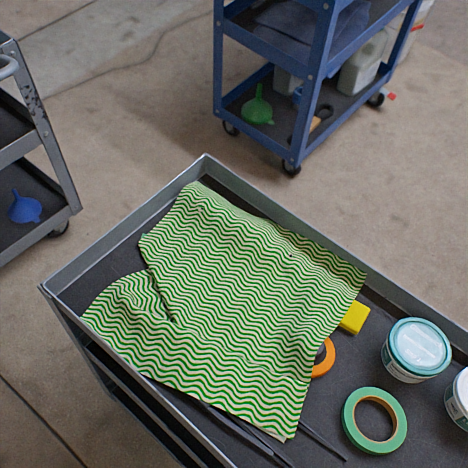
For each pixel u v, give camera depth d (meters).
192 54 2.622
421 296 1.909
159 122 2.345
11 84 2.424
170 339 0.897
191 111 2.396
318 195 2.153
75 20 2.713
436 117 2.446
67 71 2.497
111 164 2.191
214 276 1.005
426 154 2.311
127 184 2.135
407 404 0.888
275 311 0.969
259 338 0.937
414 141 2.353
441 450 0.851
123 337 0.924
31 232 1.754
